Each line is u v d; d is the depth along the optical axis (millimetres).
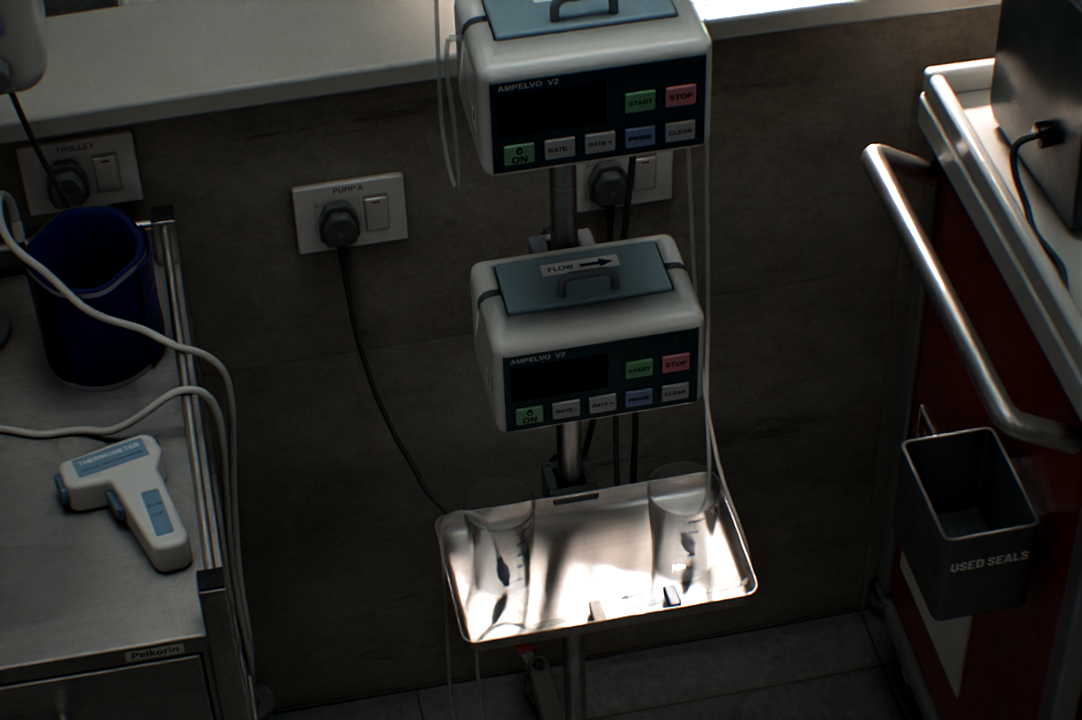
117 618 1921
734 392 2696
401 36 2281
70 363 2113
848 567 2956
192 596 1938
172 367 2151
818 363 2691
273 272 2432
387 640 2870
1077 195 2094
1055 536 2168
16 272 2361
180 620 1918
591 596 2202
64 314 2068
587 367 1983
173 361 2158
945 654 2578
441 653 2907
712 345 2636
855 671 2942
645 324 1972
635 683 2939
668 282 2001
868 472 2839
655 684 2937
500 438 2669
